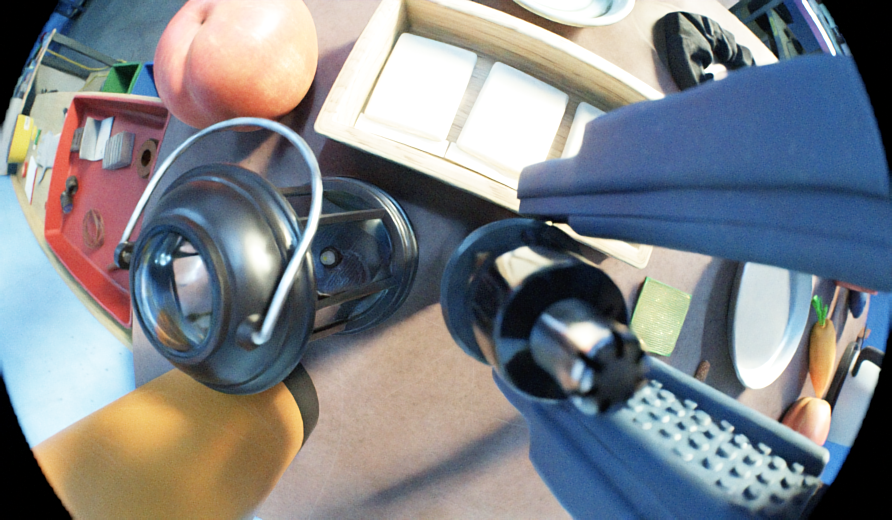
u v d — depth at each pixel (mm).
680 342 162
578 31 153
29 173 295
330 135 127
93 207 305
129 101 246
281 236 54
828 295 161
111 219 306
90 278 281
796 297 151
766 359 154
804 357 164
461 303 52
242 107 108
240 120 58
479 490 167
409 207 158
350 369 163
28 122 255
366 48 125
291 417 131
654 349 158
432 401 164
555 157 149
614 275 160
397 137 145
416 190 158
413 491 168
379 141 127
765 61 150
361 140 127
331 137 128
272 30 94
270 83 108
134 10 982
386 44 136
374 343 162
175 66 85
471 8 124
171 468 58
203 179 53
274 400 125
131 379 231
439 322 161
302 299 56
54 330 178
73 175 284
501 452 166
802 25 526
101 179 302
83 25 954
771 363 151
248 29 87
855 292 140
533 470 167
